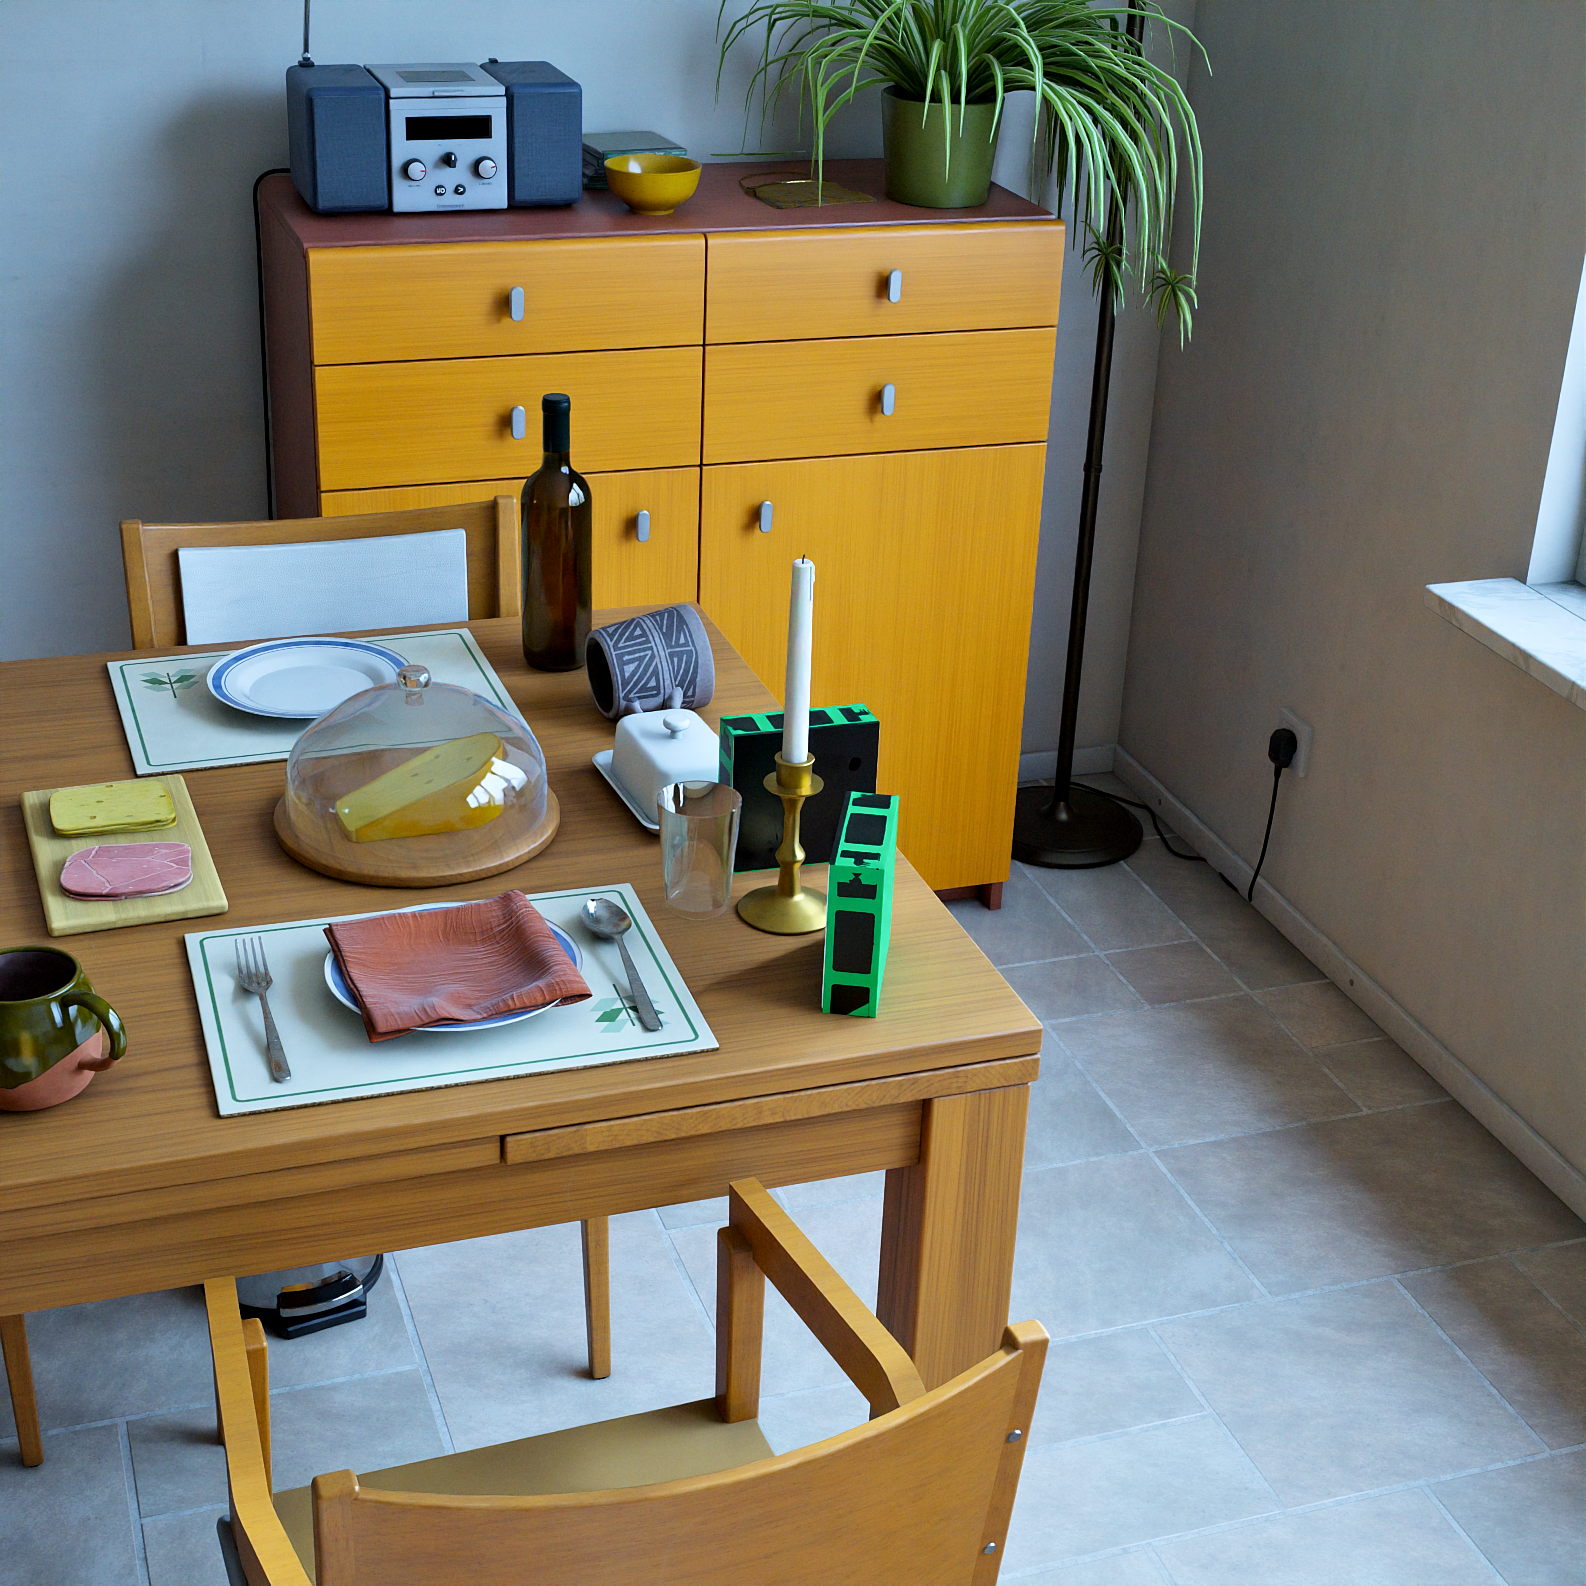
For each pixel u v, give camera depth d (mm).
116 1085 1857
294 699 2492
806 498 3335
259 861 2195
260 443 3514
